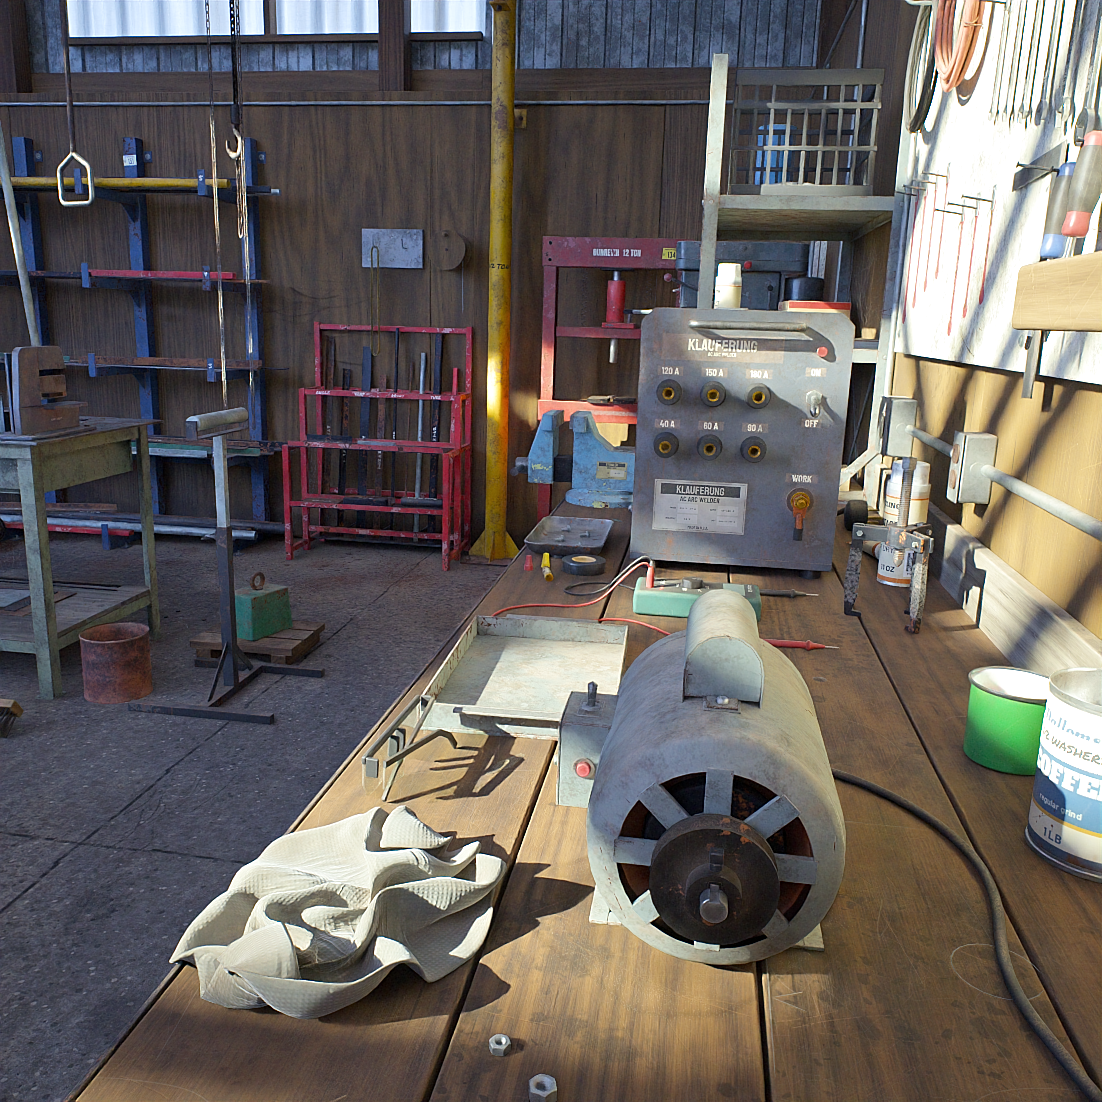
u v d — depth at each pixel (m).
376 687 3.488
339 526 5.502
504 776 0.892
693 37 4.976
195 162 5.334
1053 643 1.094
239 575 4.895
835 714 1.058
